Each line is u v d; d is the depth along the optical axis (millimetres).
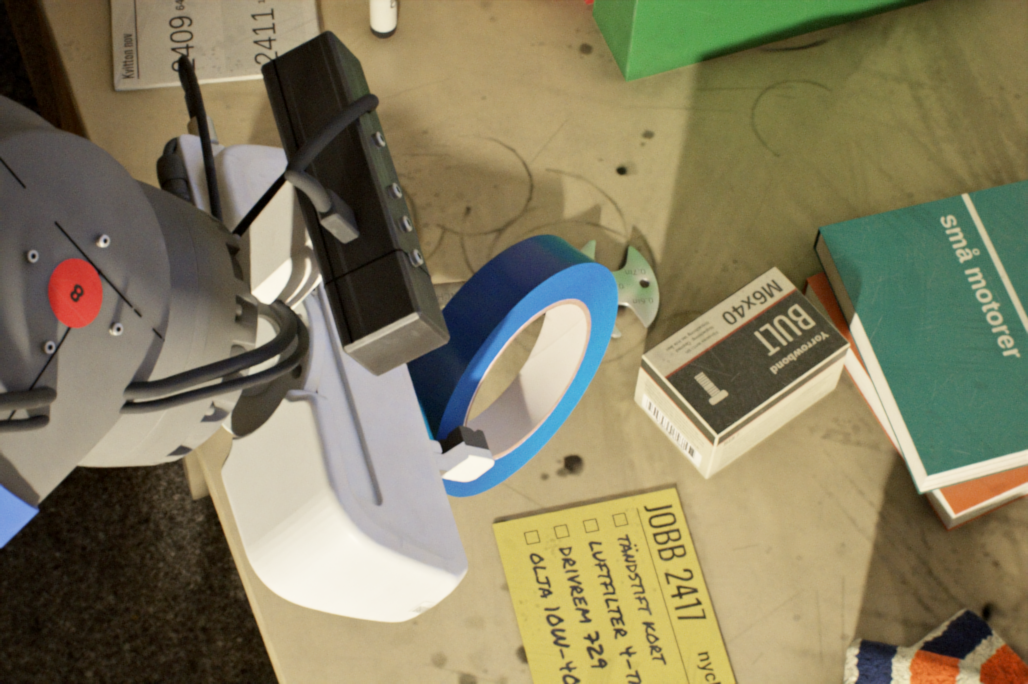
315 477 769
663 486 1203
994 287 1230
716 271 1279
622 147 1323
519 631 1154
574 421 1222
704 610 1163
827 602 1170
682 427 1194
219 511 1193
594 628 1155
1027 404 1191
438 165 1311
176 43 1347
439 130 1324
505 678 1140
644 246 1286
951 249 1243
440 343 721
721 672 1145
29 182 636
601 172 1313
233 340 746
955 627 1154
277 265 747
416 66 1349
